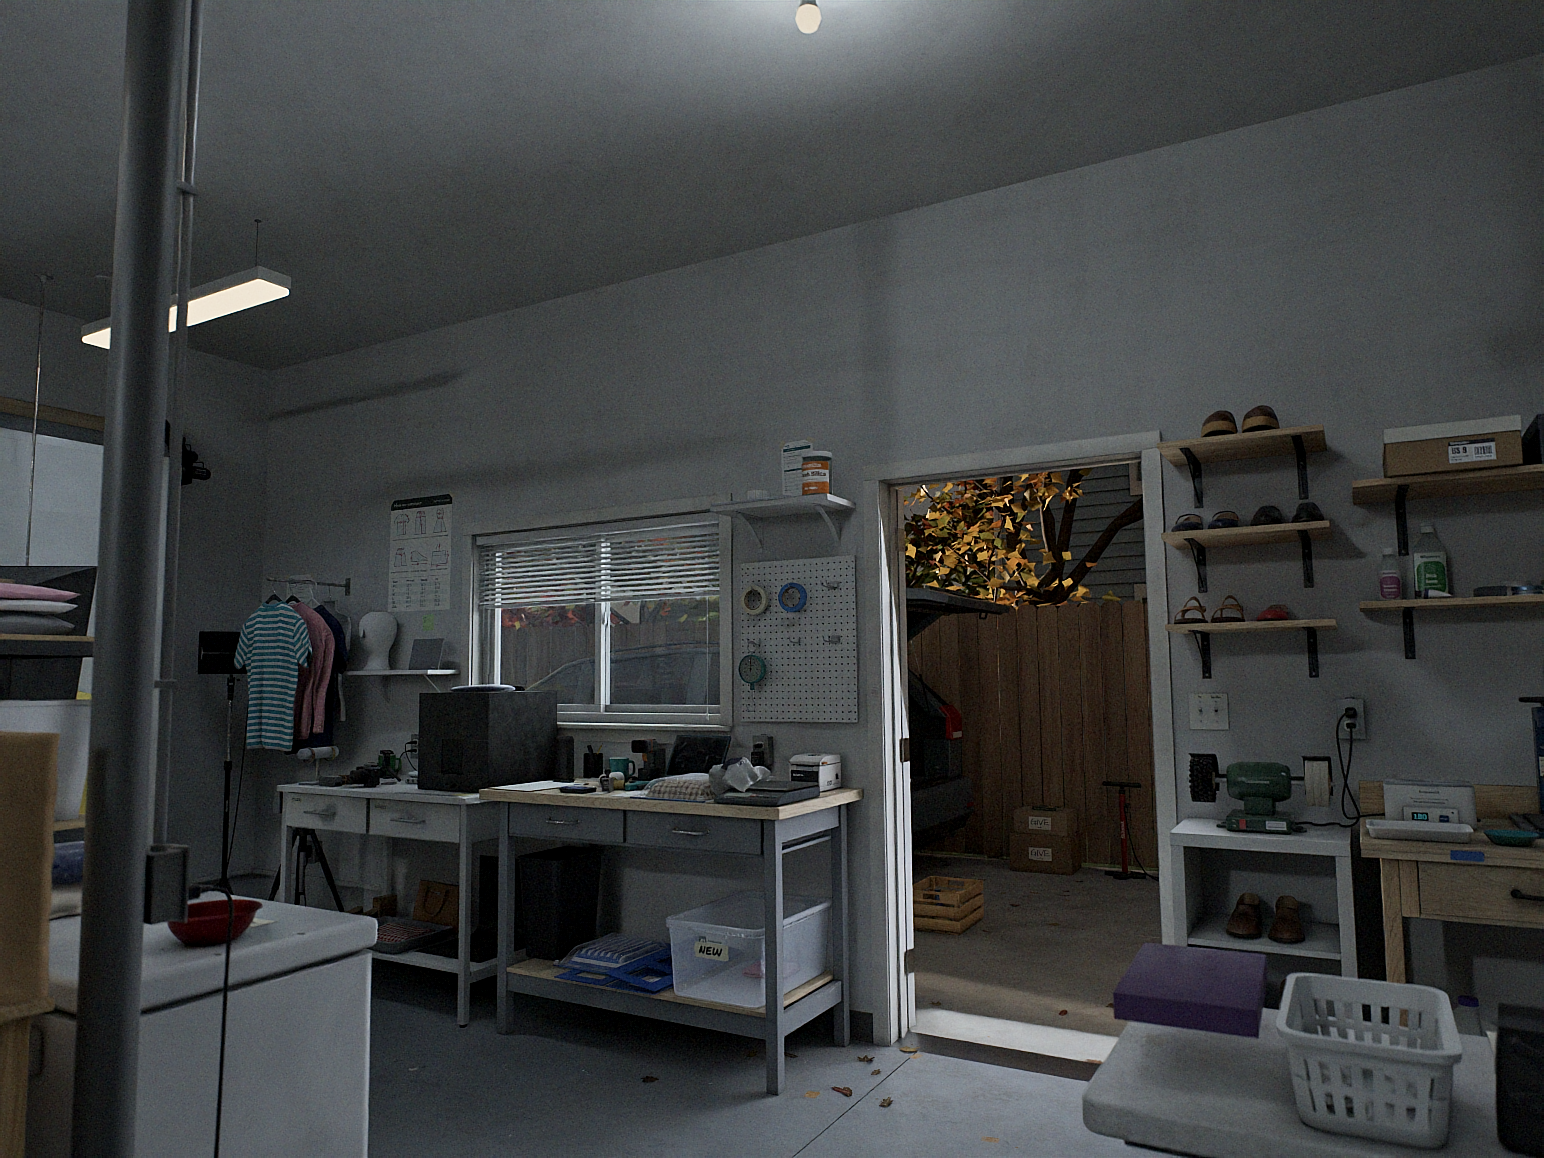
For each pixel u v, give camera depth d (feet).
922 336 12.409
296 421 18.334
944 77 9.821
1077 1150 9.241
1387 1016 9.546
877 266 12.782
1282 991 9.752
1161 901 10.573
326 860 15.976
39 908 4.612
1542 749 8.894
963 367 12.118
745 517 13.279
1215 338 10.747
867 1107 10.228
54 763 4.695
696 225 12.991
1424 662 9.612
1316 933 9.454
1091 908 18.829
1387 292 9.988
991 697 24.234
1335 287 10.219
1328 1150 4.019
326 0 8.596
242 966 5.750
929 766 23.596
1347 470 10.048
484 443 15.951
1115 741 22.763
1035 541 25.728
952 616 24.863
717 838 11.112
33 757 4.638
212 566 17.673
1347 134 10.264
